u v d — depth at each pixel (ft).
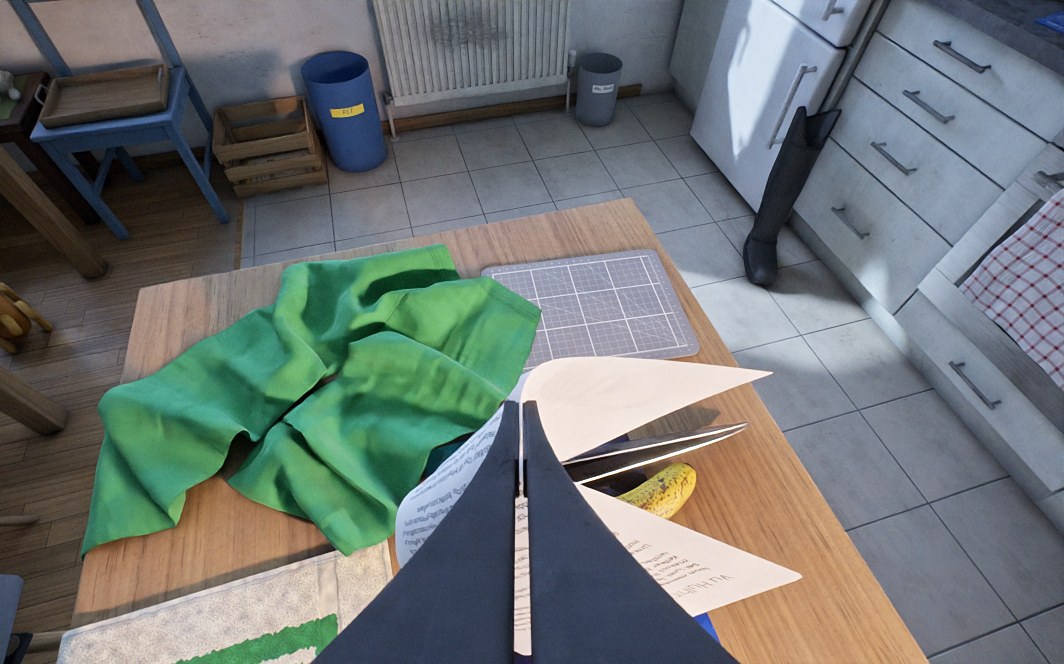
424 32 6.821
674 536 0.627
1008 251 3.965
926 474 4.822
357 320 1.908
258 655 1.366
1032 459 4.407
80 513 4.523
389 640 0.248
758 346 5.683
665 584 0.734
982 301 4.242
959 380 4.875
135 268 6.281
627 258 2.265
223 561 1.516
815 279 6.295
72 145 5.556
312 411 1.718
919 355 5.458
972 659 3.942
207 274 6.235
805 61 5.486
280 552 1.532
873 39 4.955
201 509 1.605
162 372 1.893
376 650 0.243
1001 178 4.166
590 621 0.259
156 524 1.565
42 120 5.378
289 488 1.603
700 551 0.654
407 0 6.462
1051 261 3.716
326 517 1.490
